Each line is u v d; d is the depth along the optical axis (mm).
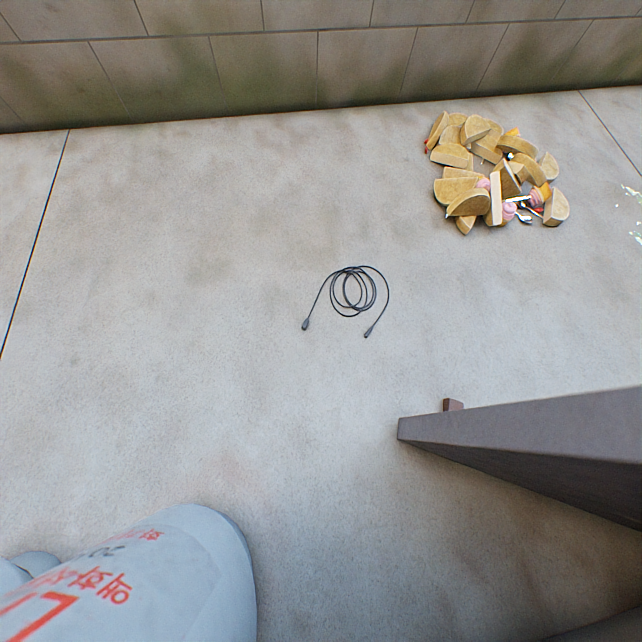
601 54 936
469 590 469
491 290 691
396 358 614
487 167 855
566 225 783
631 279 725
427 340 633
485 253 733
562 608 466
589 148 913
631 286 717
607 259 746
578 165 880
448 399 562
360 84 874
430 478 529
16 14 610
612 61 965
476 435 290
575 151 904
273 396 571
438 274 701
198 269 672
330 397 576
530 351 636
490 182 717
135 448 523
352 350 616
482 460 367
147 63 728
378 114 924
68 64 700
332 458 533
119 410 546
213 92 816
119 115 822
